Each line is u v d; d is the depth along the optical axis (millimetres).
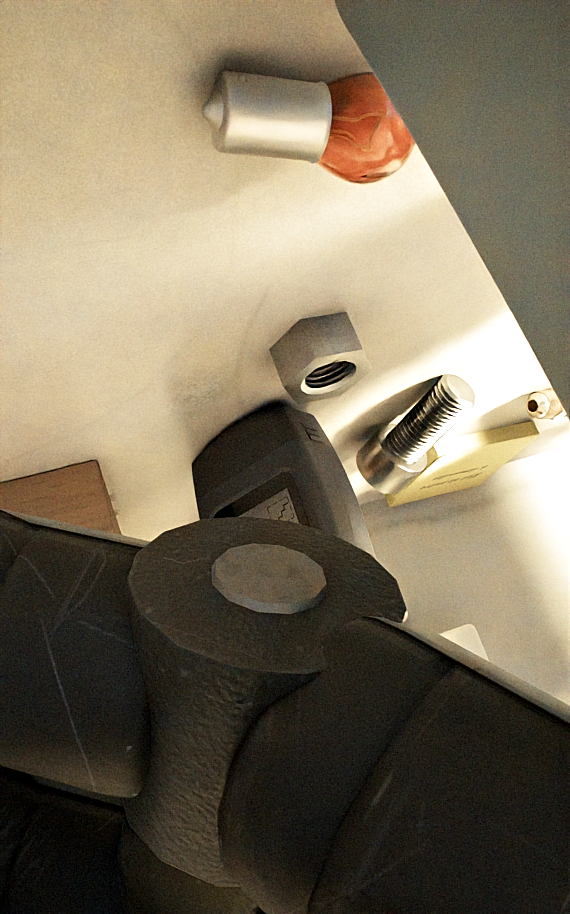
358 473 387
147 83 126
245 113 124
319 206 174
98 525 253
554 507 472
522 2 69
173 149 143
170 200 156
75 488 258
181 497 332
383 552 442
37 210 146
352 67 138
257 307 207
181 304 194
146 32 117
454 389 291
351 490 263
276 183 162
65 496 256
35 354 192
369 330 242
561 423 429
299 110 127
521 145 77
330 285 209
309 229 181
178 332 206
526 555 454
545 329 83
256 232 176
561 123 69
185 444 279
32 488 256
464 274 228
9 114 122
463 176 91
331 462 263
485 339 280
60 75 119
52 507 254
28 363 195
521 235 82
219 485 273
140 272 175
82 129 131
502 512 465
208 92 132
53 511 253
